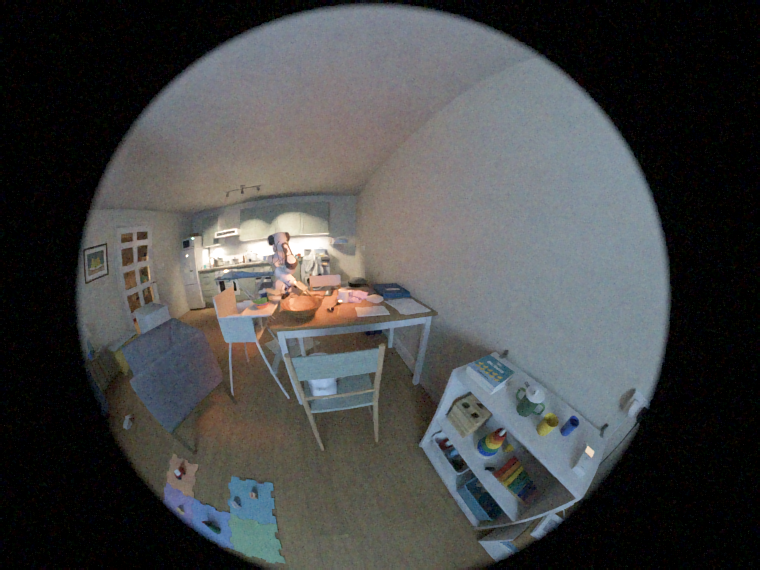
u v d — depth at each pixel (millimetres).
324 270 3386
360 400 770
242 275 1800
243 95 309
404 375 1536
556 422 201
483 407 575
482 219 723
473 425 500
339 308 1213
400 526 273
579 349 283
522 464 287
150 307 817
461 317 960
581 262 280
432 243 1186
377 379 689
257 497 303
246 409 940
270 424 880
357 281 2759
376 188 2230
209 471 297
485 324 778
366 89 548
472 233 810
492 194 619
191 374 594
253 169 1515
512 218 551
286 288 1199
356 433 932
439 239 1102
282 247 1185
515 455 351
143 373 237
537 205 412
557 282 393
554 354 391
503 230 615
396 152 1483
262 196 2754
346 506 406
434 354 1244
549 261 418
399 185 1552
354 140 1277
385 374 1554
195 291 2504
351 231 3826
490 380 464
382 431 953
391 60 267
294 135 1036
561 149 186
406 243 1573
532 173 374
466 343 917
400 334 1852
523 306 558
